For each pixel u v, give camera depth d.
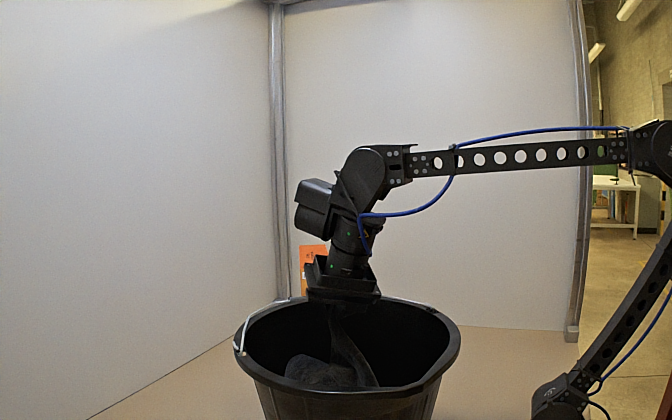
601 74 9.230
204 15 1.031
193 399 0.835
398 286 1.283
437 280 1.230
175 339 0.973
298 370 0.660
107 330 0.779
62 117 0.676
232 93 1.170
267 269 1.364
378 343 0.744
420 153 0.530
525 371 0.900
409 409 0.498
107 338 0.777
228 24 1.127
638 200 5.003
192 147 1.032
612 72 7.996
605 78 8.805
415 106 1.197
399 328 0.722
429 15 1.142
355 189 0.541
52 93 0.648
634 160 0.414
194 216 1.047
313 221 0.585
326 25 1.276
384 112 1.237
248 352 0.593
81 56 0.700
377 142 1.257
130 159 0.848
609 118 8.731
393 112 1.226
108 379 0.766
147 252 0.899
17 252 0.590
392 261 1.282
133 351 0.842
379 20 1.205
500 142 1.110
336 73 1.282
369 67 1.237
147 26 0.855
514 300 1.140
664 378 1.781
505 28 1.059
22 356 0.576
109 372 0.771
